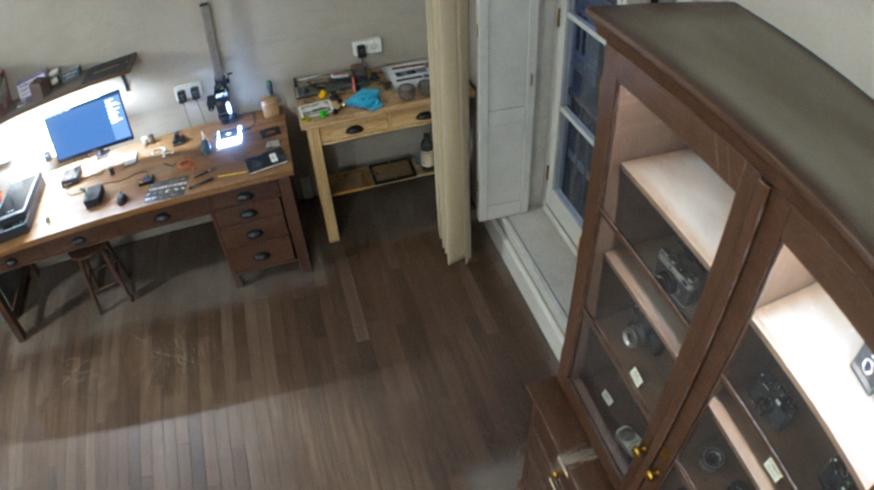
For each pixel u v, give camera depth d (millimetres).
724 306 941
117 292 3320
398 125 3254
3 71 2527
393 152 3950
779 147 733
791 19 1036
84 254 2903
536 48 2628
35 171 2867
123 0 2673
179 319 3163
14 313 2937
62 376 2816
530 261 3001
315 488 2434
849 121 801
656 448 1279
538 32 2638
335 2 3159
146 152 3122
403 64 3453
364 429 2663
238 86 3283
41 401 2668
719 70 903
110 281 3392
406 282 3358
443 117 2754
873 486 609
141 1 2725
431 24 2603
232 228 3070
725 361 979
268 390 2821
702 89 849
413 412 2731
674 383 1171
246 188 2946
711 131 888
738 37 1023
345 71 3361
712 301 988
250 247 3189
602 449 1630
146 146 3171
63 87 2677
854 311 648
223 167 2958
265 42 3170
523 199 3207
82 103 2710
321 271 3435
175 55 3013
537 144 3066
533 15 2512
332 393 2812
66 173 2941
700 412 1092
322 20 3204
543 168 3185
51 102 2839
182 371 2893
